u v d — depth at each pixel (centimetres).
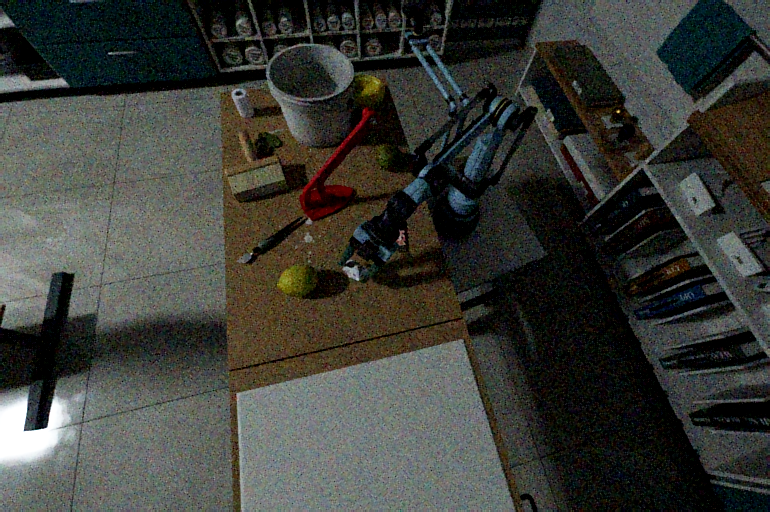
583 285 181.3
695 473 146.8
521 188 205.8
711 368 141.4
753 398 126.6
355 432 71.8
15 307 151.1
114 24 174.7
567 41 211.3
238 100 100.0
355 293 84.9
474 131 75.7
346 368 77.1
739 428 136.9
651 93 173.0
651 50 167.3
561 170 215.2
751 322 113.8
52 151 187.5
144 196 180.5
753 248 127.4
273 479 66.9
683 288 158.8
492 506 68.2
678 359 147.2
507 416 149.9
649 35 166.9
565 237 193.5
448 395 76.6
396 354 79.5
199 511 126.3
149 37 183.6
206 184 187.1
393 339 80.9
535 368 160.1
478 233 118.1
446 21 218.0
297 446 69.7
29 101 200.9
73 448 131.2
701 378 155.2
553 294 177.4
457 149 75.0
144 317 154.1
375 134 108.0
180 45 190.7
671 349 159.9
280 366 76.1
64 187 178.7
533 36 253.5
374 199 97.4
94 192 178.9
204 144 198.7
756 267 117.0
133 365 145.3
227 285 82.9
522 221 122.0
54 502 123.7
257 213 92.1
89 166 185.5
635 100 182.4
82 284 158.0
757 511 120.5
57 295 152.0
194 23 187.8
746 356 122.0
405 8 86.8
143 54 190.4
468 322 166.8
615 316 175.2
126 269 162.8
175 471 130.8
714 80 143.5
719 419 134.8
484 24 246.0
